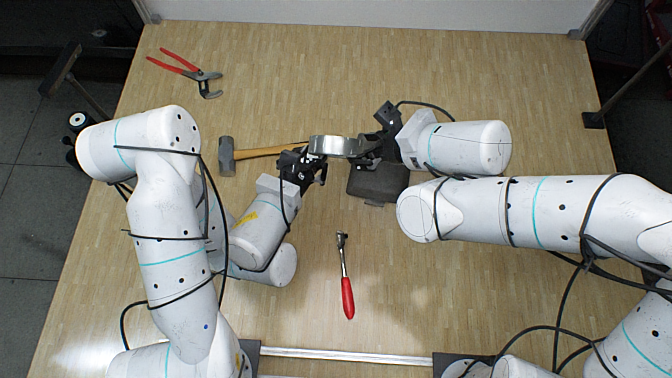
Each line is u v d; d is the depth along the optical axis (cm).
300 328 108.7
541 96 138.0
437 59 145.1
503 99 137.7
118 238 119.7
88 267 116.3
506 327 108.0
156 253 62.0
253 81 142.4
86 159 65.4
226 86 141.7
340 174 127.1
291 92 140.2
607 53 226.4
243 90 140.9
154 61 145.4
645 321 51.8
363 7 143.9
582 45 146.7
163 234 62.0
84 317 110.7
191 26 153.3
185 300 63.2
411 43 148.3
